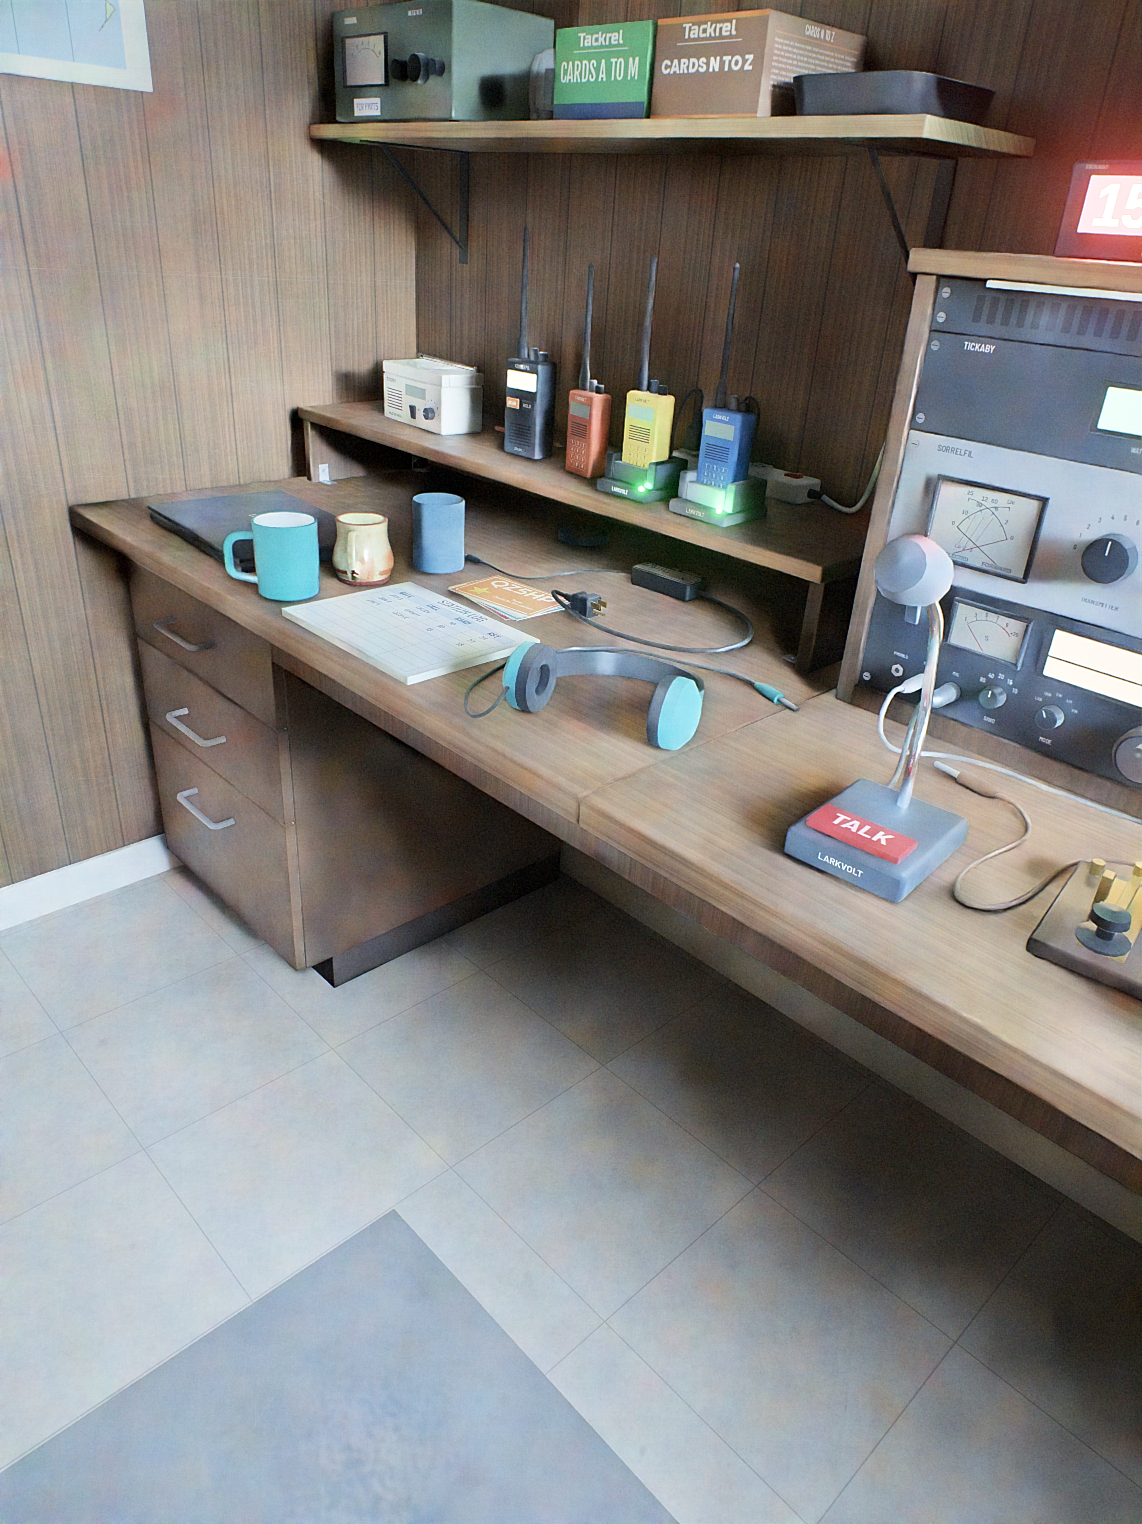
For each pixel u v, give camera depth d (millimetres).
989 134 1064
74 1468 1083
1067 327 872
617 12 1471
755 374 1475
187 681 1681
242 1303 1259
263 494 1682
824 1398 1199
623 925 1979
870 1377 1224
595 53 1259
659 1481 1109
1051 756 990
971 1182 1487
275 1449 1112
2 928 1854
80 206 1528
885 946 749
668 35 1181
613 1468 1115
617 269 1600
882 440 1364
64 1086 1544
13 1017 1665
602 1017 1748
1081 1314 1313
